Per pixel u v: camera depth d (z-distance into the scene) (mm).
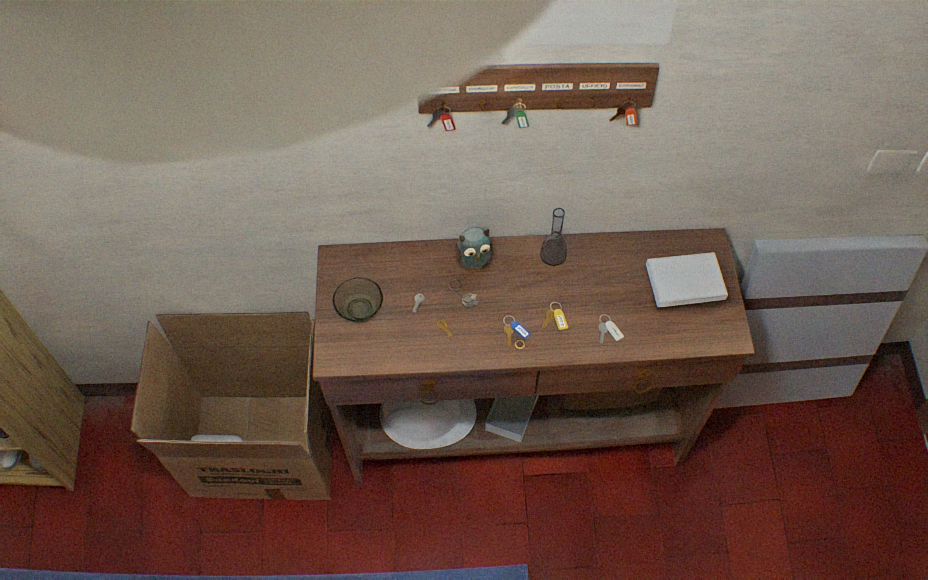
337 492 2634
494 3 346
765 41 1658
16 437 2226
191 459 2330
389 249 2132
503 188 2020
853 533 2566
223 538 2543
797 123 1873
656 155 1950
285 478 2452
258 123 328
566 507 2622
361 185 1975
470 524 2591
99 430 2712
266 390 2744
